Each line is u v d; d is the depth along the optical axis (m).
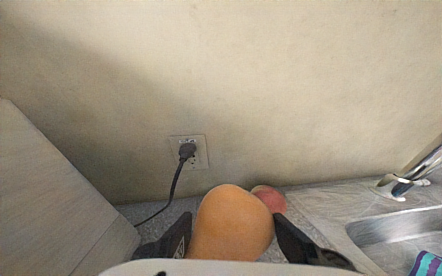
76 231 0.105
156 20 0.127
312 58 0.166
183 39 0.137
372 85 0.199
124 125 0.181
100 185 0.237
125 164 0.218
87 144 0.189
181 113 0.182
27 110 0.154
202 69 0.156
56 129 0.171
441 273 0.209
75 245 0.103
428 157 0.212
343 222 0.212
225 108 0.187
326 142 0.256
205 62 0.152
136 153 0.209
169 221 0.227
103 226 0.130
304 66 0.170
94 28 0.124
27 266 0.076
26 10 0.112
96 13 0.119
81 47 0.130
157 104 0.171
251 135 0.221
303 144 0.250
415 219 0.250
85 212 0.114
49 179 0.091
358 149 0.282
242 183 0.293
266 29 0.142
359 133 0.255
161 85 0.159
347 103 0.211
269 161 0.264
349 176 0.340
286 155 0.261
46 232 0.087
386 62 0.182
